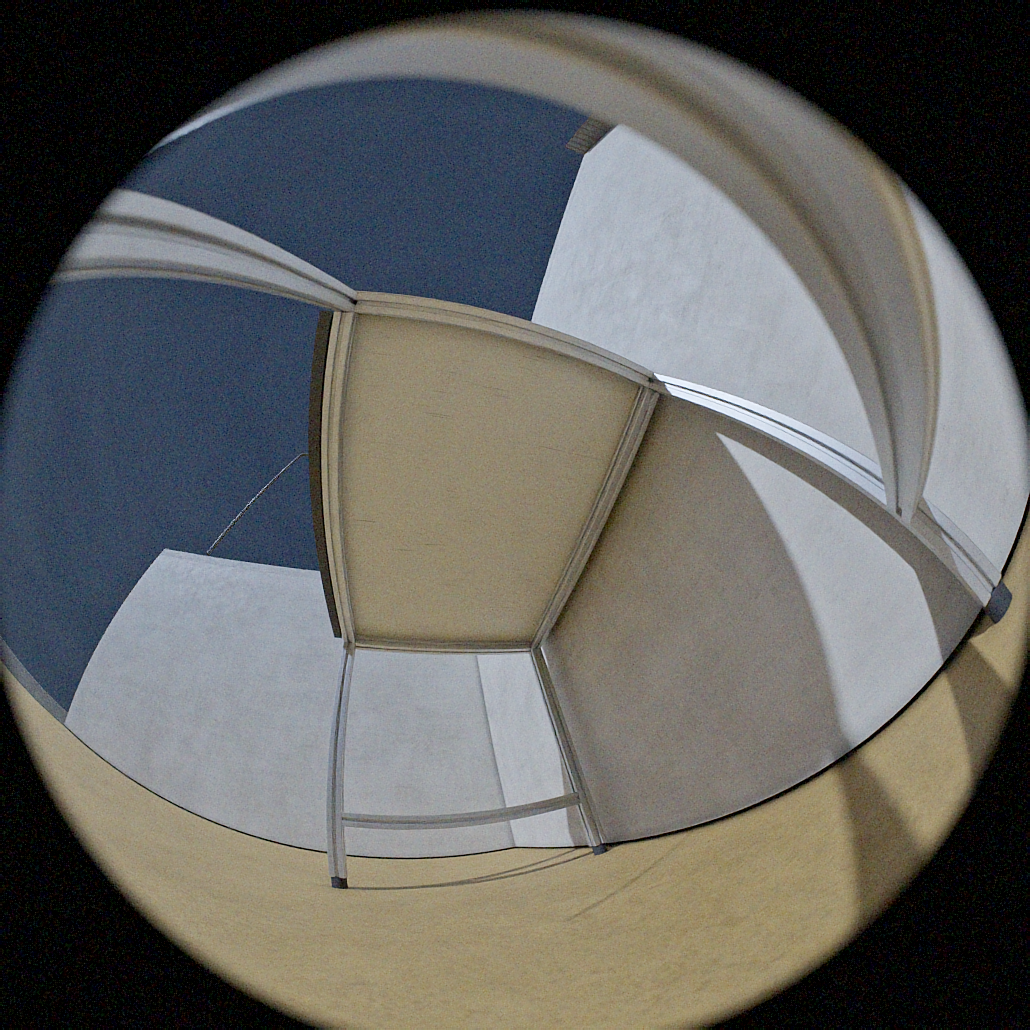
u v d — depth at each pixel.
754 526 0.448
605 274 0.937
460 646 1.088
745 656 0.427
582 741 0.882
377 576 0.854
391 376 0.556
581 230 1.122
